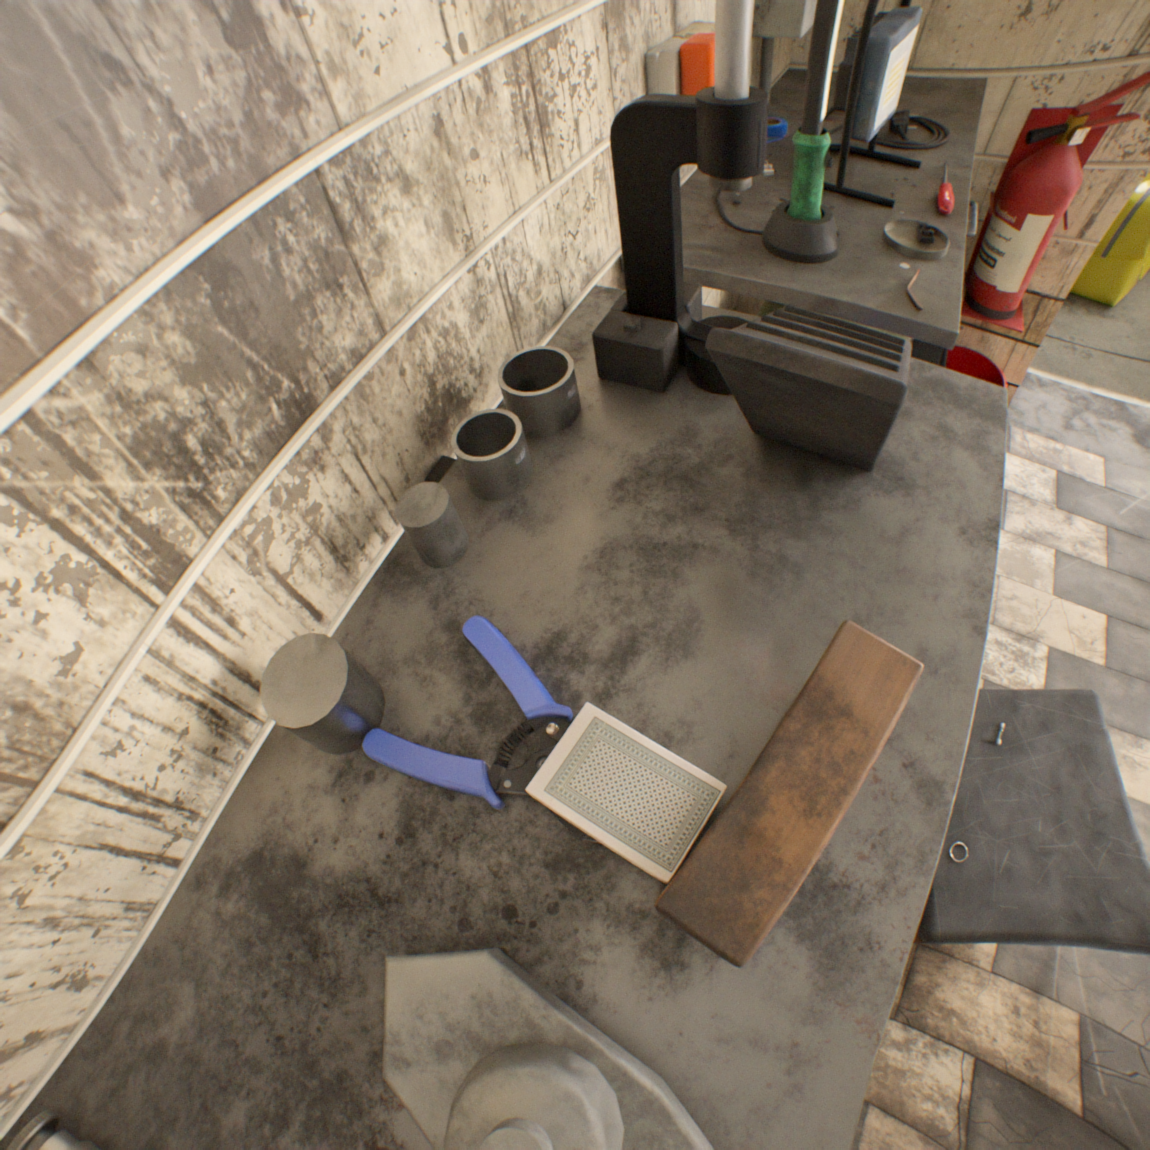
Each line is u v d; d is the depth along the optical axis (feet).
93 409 0.783
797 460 1.469
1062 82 2.963
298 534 1.308
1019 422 5.001
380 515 1.552
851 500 1.386
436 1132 0.765
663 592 1.332
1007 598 4.142
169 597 1.033
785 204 2.075
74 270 0.686
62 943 0.966
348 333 1.230
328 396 1.248
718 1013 0.891
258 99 0.814
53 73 0.608
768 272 2.069
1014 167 3.348
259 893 1.094
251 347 1.021
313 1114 0.866
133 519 0.914
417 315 1.404
